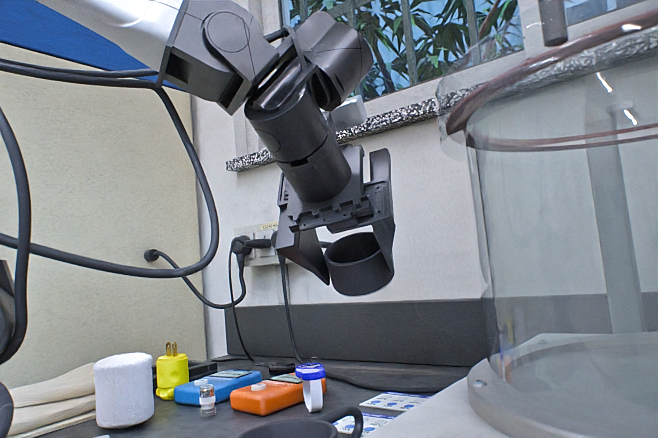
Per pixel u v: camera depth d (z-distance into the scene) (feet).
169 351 2.128
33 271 2.474
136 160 3.009
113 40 1.260
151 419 1.782
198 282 3.248
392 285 2.468
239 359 2.873
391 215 1.443
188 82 1.334
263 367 2.580
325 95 1.388
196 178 3.453
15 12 2.571
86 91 2.818
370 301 2.545
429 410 0.946
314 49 1.367
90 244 2.718
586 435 0.649
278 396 1.732
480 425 0.838
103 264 1.115
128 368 1.659
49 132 2.626
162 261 3.057
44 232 2.539
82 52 2.830
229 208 3.233
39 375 2.433
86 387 1.941
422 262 2.371
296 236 1.579
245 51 1.220
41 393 1.867
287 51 1.367
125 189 2.927
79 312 2.624
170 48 1.174
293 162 1.406
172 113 1.362
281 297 2.875
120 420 1.635
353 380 2.010
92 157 2.794
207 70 1.228
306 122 1.310
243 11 1.253
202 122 3.429
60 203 2.622
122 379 1.649
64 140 2.682
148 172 3.064
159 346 2.964
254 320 2.969
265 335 2.909
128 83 1.343
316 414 1.661
